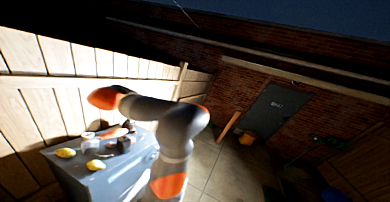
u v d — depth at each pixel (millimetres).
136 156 865
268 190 1805
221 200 1476
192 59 3023
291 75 2087
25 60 501
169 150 336
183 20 2747
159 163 433
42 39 507
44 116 653
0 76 451
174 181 438
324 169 2594
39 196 843
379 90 2024
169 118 287
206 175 1764
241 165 2189
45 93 607
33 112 608
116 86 486
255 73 2619
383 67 1911
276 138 3006
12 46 458
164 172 426
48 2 4141
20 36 461
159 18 2933
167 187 432
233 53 2627
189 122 292
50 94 624
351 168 2160
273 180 2056
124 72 904
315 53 2141
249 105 2937
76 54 623
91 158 712
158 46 3234
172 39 3015
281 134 2921
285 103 2621
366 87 2068
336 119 2399
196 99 2796
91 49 663
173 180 436
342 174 2232
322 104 2389
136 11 3083
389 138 1937
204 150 2297
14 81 483
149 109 375
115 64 816
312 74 2268
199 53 2901
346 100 2231
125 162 781
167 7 2750
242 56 2585
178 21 2796
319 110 2446
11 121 563
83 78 676
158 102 394
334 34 1943
